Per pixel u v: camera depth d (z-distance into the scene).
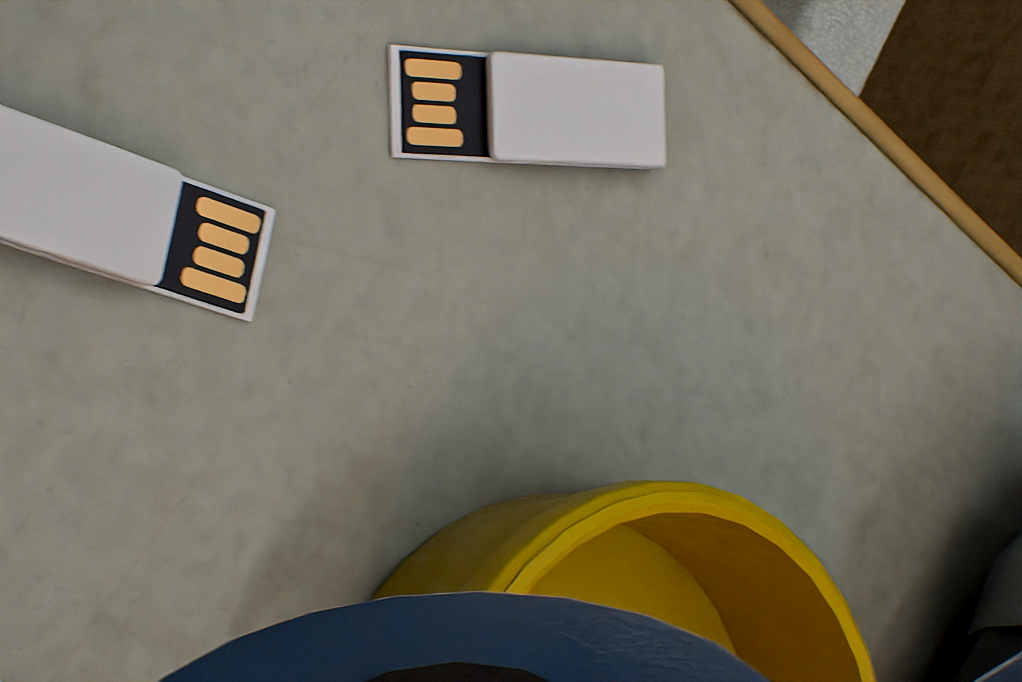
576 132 0.254
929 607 0.296
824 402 0.284
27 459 0.212
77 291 0.216
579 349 0.257
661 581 0.259
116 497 0.218
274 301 0.230
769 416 0.277
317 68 0.234
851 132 0.288
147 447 0.221
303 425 0.232
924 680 0.295
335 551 0.235
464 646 0.072
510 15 0.252
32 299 0.213
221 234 0.225
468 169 0.247
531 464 0.252
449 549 0.236
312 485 0.233
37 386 0.213
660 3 0.267
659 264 0.266
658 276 0.265
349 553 0.236
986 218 0.747
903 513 0.293
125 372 0.219
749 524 0.243
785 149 0.280
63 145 0.212
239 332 0.228
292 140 0.232
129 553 0.219
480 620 0.074
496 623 0.073
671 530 0.252
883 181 0.292
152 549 0.221
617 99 0.258
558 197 0.256
